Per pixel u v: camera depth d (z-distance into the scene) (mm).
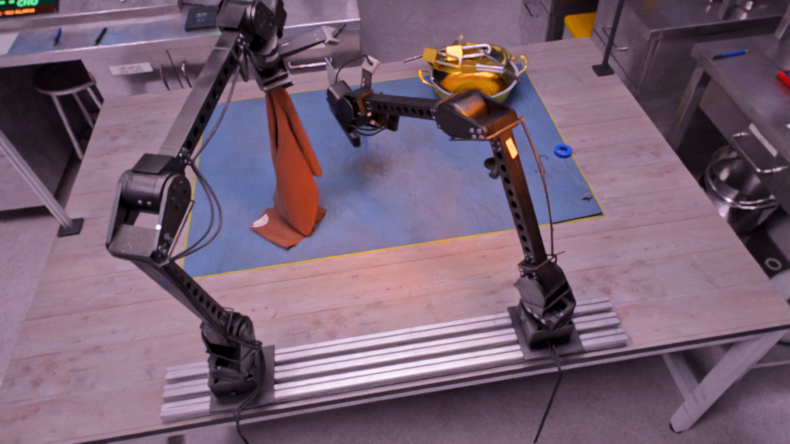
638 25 1861
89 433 1166
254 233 1517
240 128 1834
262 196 1613
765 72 1607
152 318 1350
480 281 1372
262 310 1348
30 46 1929
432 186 1604
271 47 1056
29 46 1930
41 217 2629
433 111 1064
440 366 1192
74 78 2298
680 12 1858
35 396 1229
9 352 2144
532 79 1936
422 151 1710
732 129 1646
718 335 1241
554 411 1876
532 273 1094
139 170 789
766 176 1531
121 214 793
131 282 1427
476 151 1697
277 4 1059
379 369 1195
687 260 1383
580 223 1482
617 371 1961
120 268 1461
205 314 914
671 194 1535
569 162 1642
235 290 1393
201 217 1569
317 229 1515
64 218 1522
